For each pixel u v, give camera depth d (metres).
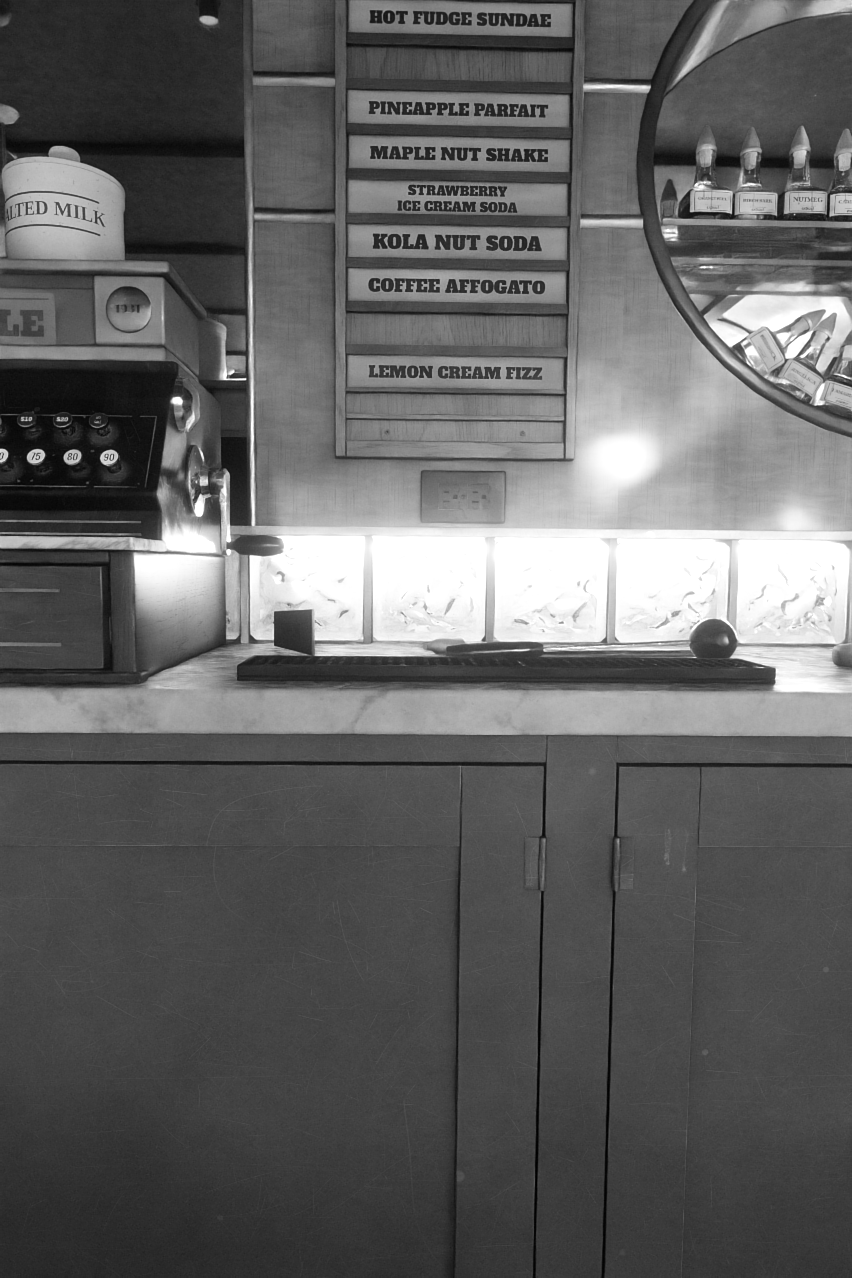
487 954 0.774
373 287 1.094
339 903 0.776
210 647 1.040
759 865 0.781
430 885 0.776
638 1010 0.782
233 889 0.772
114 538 0.722
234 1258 0.803
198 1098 0.789
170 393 0.860
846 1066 0.799
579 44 1.070
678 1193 0.798
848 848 0.781
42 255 0.893
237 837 0.760
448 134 1.076
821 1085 0.800
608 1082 0.792
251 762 0.764
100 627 0.731
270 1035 0.785
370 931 0.778
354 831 0.762
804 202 1.123
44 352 0.884
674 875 0.771
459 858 0.774
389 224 1.088
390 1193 0.800
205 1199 0.797
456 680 0.775
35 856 0.766
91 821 0.756
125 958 0.776
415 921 0.778
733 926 0.785
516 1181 0.793
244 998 0.781
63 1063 0.783
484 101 1.078
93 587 0.728
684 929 0.776
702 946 0.786
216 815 0.758
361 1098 0.792
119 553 0.739
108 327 0.883
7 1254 0.798
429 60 1.078
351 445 1.108
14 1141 0.788
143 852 0.768
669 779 0.764
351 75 1.077
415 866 0.774
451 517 1.130
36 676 0.740
